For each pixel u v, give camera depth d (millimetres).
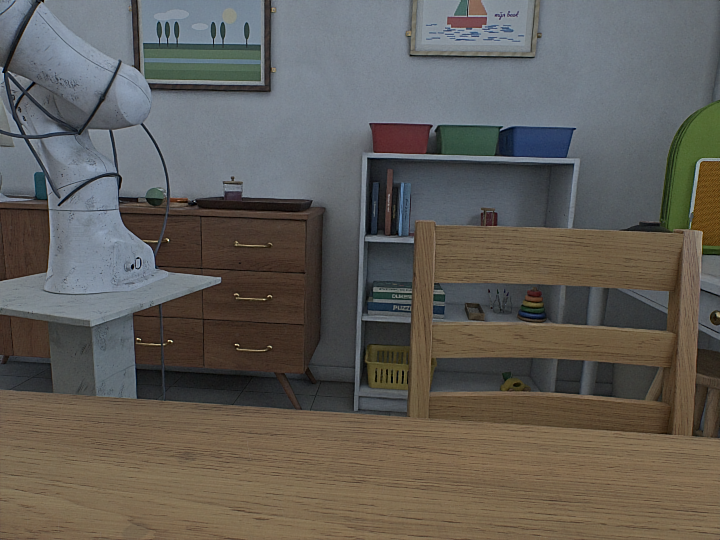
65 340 894
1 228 1937
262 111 2201
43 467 351
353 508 319
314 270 2090
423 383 695
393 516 312
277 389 2275
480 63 2096
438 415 708
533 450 395
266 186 2258
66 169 830
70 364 900
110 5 2174
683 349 686
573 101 2093
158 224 1882
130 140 2271
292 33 2134
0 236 1941
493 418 718
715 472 373
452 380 2218
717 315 1110
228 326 1931
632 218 2156
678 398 688
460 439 408
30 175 2337
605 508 327
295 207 1897
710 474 370
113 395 933
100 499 319
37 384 2245
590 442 410
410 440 404
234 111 2211
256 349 1897
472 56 2083
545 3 2036
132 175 2299
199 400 2140
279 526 300
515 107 2115
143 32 2171
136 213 1885
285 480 346
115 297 842
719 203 1543
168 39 2168
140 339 1968
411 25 2086
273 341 1927
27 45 708
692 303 685
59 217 846
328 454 380
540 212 2161
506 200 2164
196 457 370
